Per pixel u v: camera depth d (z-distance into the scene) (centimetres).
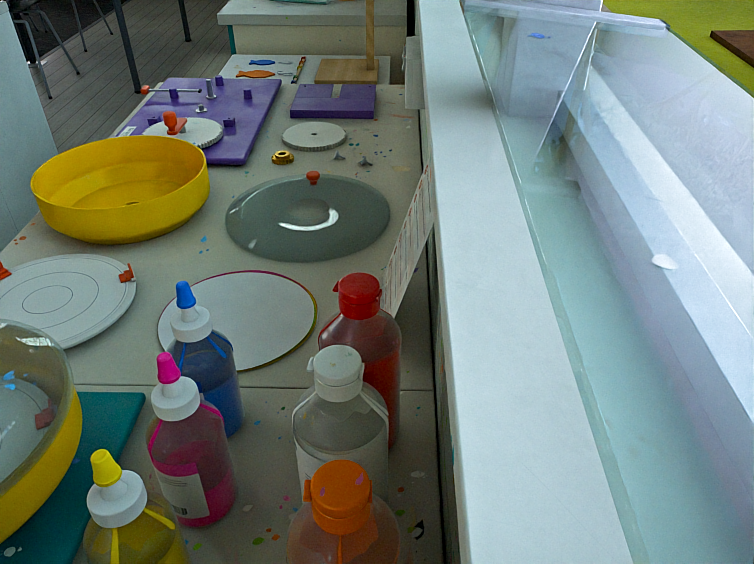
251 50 185.4
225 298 78.5
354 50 184.5
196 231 92.2
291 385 67.0
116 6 327.6
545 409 25.9
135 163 104.8
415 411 63.9
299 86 137.4
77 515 52.6
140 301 78.8
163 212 87.0
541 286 32.8
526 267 34.2
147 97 136.7
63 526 51.8
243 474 57.9
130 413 61.5
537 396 26.5
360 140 118.3
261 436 61.4
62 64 396.2
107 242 87.7
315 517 36.0
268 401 65.1
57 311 74.6
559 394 26.6
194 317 54.1
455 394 26.6
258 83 138.7
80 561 51.3
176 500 51.0
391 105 132.8
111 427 60.1
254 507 55.1
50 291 77.8
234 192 101.9
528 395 26.6
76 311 74.6
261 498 55.8
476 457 24.0
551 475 23.3
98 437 59.2
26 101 218.8
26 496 46.7
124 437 59.4
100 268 81.8
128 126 119.1
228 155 108.9
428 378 67.7
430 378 67.7
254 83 138.7
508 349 28.9
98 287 78.5
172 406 46.4
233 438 61.2
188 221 94.5
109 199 99.2
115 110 334.3
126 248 88.6
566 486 22.9
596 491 22.8
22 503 46.5
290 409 64.2
